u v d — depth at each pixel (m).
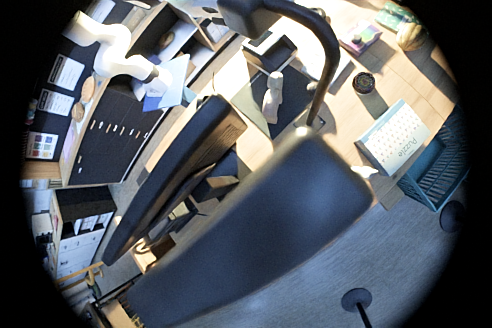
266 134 0.480
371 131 0.342
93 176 1.479
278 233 0.052
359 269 1.083
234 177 0.480
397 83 0.352
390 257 0.999
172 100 0.752
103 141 1.309
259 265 0.053
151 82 0.684
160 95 0.774
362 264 1.079
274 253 0.052
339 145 0.412
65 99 0.983
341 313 1.087
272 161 0.055
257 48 0.418
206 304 0.060
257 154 0.490
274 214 0.052
